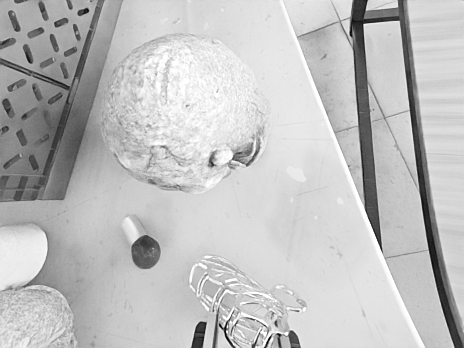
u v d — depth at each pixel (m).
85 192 0.321
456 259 0.325
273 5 0.323
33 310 0.238
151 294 0.277
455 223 0.332
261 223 0.269
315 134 0.277
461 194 0.337
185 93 0.196
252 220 0.271
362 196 1.104
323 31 1.305
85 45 0.334
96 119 0.341
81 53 0.328
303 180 0.269
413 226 1.043
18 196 0.281
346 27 1.285
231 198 0.281
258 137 0.219
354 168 1.134
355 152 1.147
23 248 0.288
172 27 0.349
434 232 0.340
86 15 0.328
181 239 0.283
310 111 0.284
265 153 0.284
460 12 0.387
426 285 0.999
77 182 0.326
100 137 0.334
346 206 0.256
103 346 0.276
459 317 0.316
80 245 0.306
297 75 0.296
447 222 0.334
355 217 0.252
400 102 1.155
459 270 0.322
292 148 0.279
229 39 0.326
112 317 0.280
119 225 0.302
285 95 0.294
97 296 0.289
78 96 0.327
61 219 0.319
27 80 0.274
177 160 0.201
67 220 0.317
